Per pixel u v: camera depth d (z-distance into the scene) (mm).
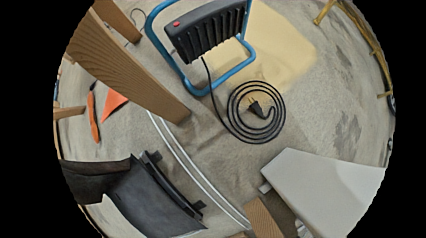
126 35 360
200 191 400
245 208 375
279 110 425
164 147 414
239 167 408
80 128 417
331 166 158
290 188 205
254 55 424
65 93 449
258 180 403
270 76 434
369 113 423
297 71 437
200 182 403
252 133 411
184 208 354
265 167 381
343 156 404
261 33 452
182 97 429
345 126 418
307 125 420
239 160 411
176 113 370
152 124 421
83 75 452
